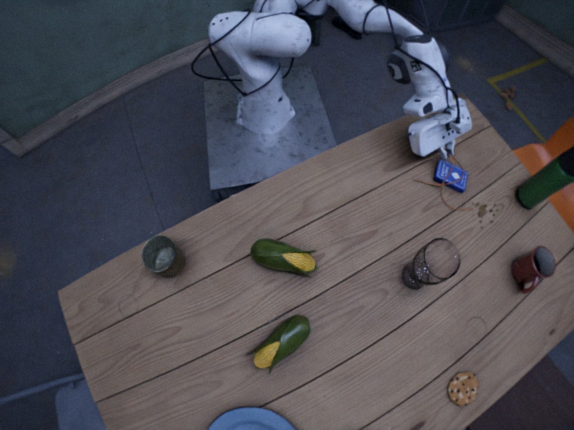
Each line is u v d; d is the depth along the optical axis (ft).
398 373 2.045
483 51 6.989
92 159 5.673
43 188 5.464
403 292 2.267
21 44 4.220
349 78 6.322
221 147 3.123
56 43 4.468
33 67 4.574
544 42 6.885
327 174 2.640
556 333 2.073
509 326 2.121
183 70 6.522
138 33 5.274
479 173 2.652
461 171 2.584
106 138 5.859
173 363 2.087
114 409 1.924
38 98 5.093
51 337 4.346
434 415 1.903
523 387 2.725
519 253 2.353
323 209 2.522
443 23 6.960
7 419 3.861
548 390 2.702
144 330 2.173
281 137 3.157
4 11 3.863
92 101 5.967
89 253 4.932
